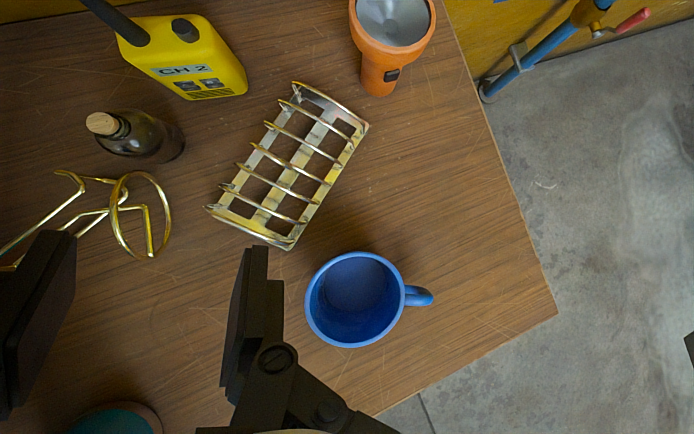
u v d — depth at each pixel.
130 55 0.280
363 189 0.437
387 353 0.436
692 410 1.578
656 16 1.381
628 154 1.543
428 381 0.449
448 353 0.459
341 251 0.425
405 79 0.460
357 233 0.432
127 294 0.361
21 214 0.339
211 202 0.387
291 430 0.096
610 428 1.443
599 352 1.446
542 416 1.354
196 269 0.380
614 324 1.475
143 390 0.361
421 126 0.463
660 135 1.604
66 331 0.345
